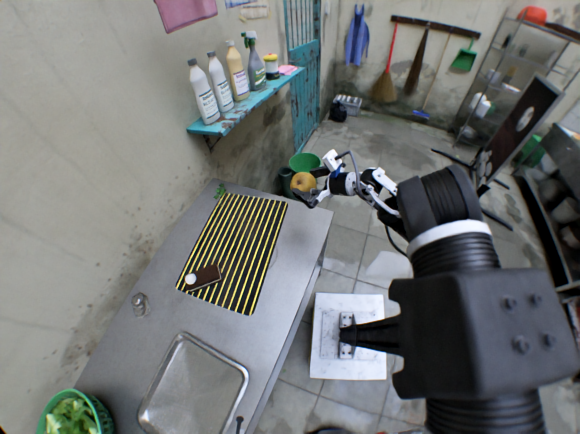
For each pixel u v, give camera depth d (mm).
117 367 416
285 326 509
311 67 1678
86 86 310
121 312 523
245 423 356
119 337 472
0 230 215
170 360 443
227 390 405
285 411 846
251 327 509
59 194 325
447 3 1282
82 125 335
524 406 68
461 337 99
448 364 104
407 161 2008
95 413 276
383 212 399
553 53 1008
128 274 572
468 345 91
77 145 338
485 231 150
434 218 181
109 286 503
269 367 443
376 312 748
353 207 1669
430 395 113
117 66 357
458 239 156
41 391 278
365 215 1614
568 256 978
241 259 635
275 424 802
